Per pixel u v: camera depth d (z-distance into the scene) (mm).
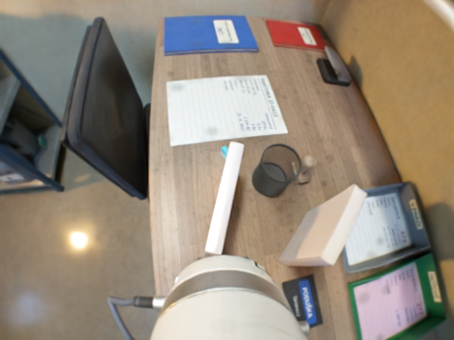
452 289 389
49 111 1026
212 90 596
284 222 479
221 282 99
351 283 425
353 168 556
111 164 481
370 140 603
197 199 476
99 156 425
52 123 1154
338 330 395
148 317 966
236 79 624
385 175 562
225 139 541
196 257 430
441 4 173
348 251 461
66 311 903
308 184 521
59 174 1183
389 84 567
